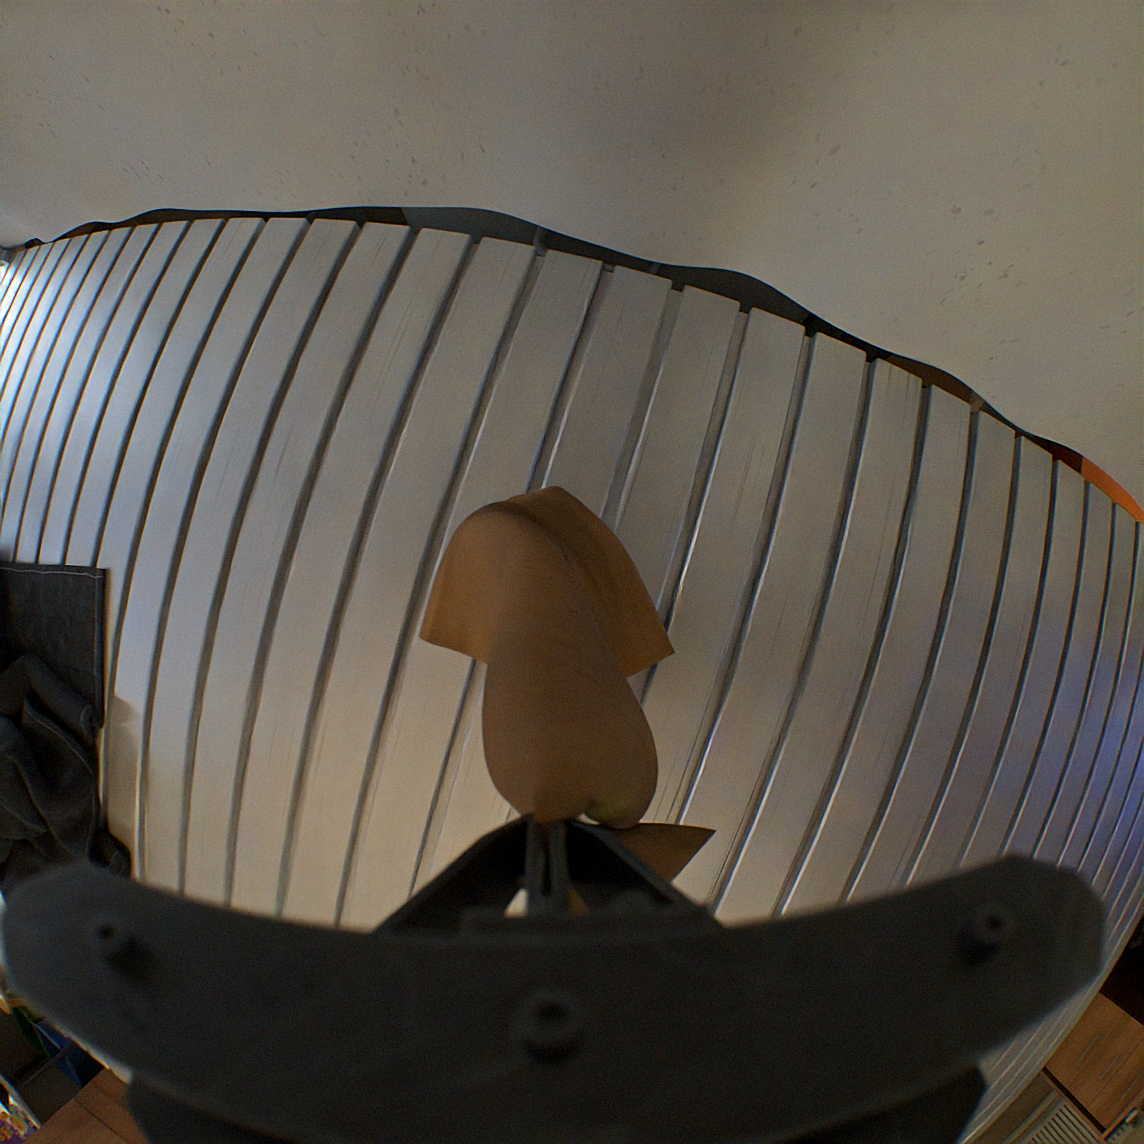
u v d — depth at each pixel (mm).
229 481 328
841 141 178
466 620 313
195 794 326
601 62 168
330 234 330
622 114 200
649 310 323
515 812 332
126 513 331
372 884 321
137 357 334
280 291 330
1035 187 126
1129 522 309
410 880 321
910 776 313
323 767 323
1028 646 318
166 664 328
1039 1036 297
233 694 326
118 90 148
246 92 190
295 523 331
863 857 317
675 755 318
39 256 345
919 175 168
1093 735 307
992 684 312
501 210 324
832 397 319
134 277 336
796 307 399
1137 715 305
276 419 340
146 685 328
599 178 256
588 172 254
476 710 321
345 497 326
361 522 327
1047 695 310
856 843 313
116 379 340
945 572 315
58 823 292
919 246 211
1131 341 163
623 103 192
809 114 169
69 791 293
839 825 314
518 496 319
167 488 330
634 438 334
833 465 318
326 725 324
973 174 146
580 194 276
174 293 334
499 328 325
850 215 222
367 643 324
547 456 335
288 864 335
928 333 279
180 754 327
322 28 149
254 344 330
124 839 327
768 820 315
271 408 330
